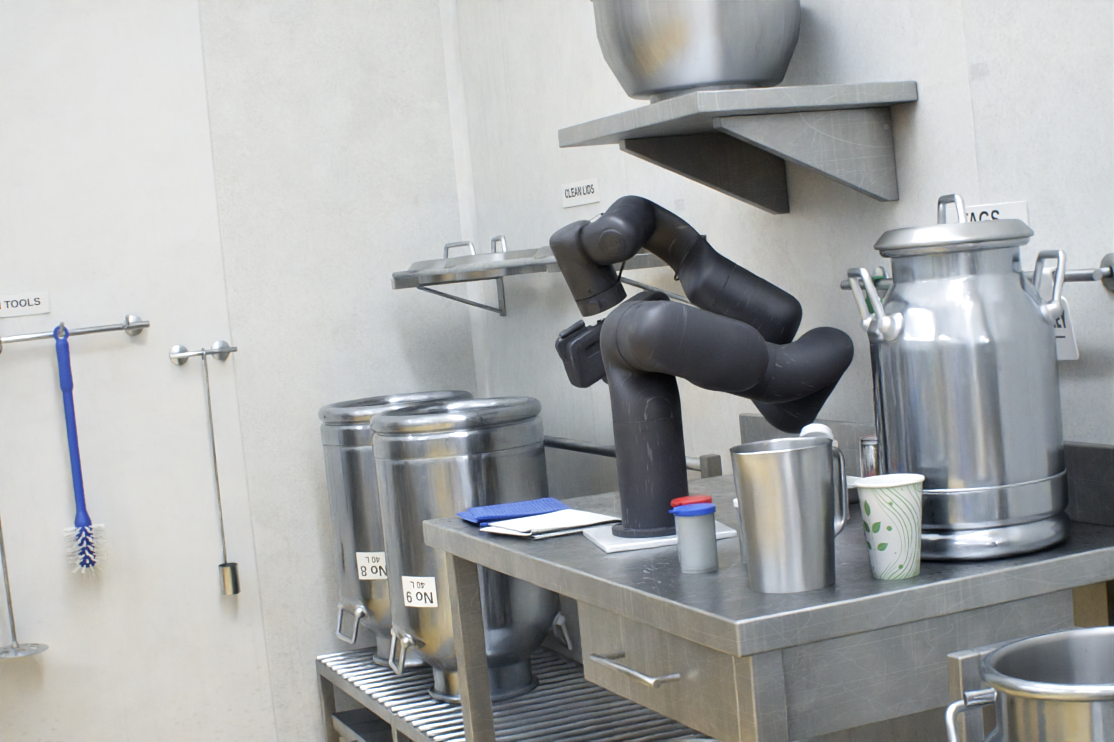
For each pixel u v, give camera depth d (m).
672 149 2.920
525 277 4.189
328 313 4.355
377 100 4.385
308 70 4.319
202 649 4.260
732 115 2.578
